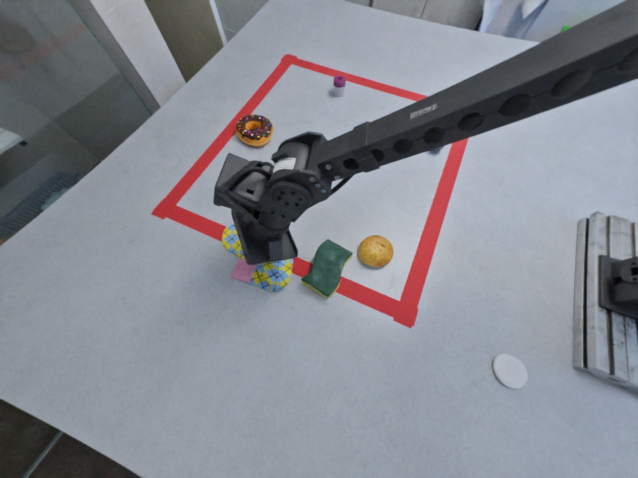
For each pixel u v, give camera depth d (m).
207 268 0.535
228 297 0.510
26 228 0.568
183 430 0.421
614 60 0.159
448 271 0.539
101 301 0.505
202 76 0.792
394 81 0.796
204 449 0.411
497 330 0.491
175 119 0.715
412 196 0.618
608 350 0.450
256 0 1.696
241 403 0.436
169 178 0.631
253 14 1.745
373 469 0.403
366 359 0.467
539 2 0.912
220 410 0.432
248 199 0.328
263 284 0.519
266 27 0.905
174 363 0.460
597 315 0.467
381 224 0.584
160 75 0.775
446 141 0.220
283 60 0.832
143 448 0.412
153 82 0.764
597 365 0.434
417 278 0.532
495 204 0.611
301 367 0.460
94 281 0.521
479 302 0.513
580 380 0.460
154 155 0.660
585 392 0.453
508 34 1.039
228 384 0.447
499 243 0.568
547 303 0.514
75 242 0.556
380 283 0.526
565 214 0.601
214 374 0.454
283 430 0.421
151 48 0.729
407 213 0.597
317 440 0.416
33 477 0.967
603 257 0.507
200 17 0.914
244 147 0.676
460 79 0.801
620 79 0.167
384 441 0.417
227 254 0.549
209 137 0.689
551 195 0.623
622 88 0.775
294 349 0.472
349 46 0.868
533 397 0.447
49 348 0.471
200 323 0.489
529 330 0.492
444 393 0.446
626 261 0.478
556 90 0.189
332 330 0.487
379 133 0.234
